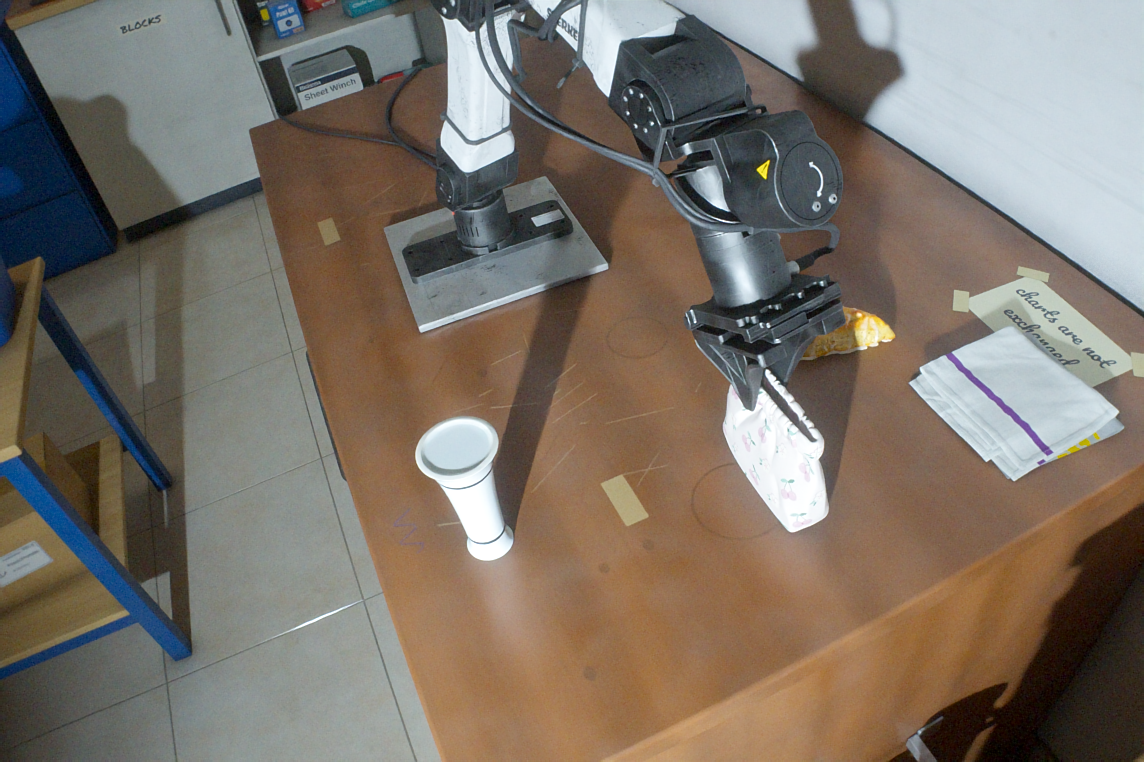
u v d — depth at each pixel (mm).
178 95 2676
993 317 846
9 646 1520
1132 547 874
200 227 2951
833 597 648
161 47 2558
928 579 647
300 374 2299
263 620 1746
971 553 658
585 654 640
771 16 1269
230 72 2709
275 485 2018
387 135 1287
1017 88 880
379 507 765
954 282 891
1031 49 839
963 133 990
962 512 687
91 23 2416
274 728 1566
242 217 2956
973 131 972
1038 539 680
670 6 574
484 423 655
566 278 959
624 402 823
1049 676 1069
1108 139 794
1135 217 800
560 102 1292
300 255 1077
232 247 2820
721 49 558
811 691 686
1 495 1540
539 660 640
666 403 815
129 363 2437
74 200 2736
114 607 1564
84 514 1687
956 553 660
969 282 889
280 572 1832
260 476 2045
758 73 1291
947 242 941
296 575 1822
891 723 854
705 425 790
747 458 717
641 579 681
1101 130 797
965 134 987
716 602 658
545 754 587
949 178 1047
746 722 666
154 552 1910
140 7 2455
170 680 1661
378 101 1384
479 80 777
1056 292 862
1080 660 1102
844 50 1139
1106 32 744
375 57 3346
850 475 729
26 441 1645
